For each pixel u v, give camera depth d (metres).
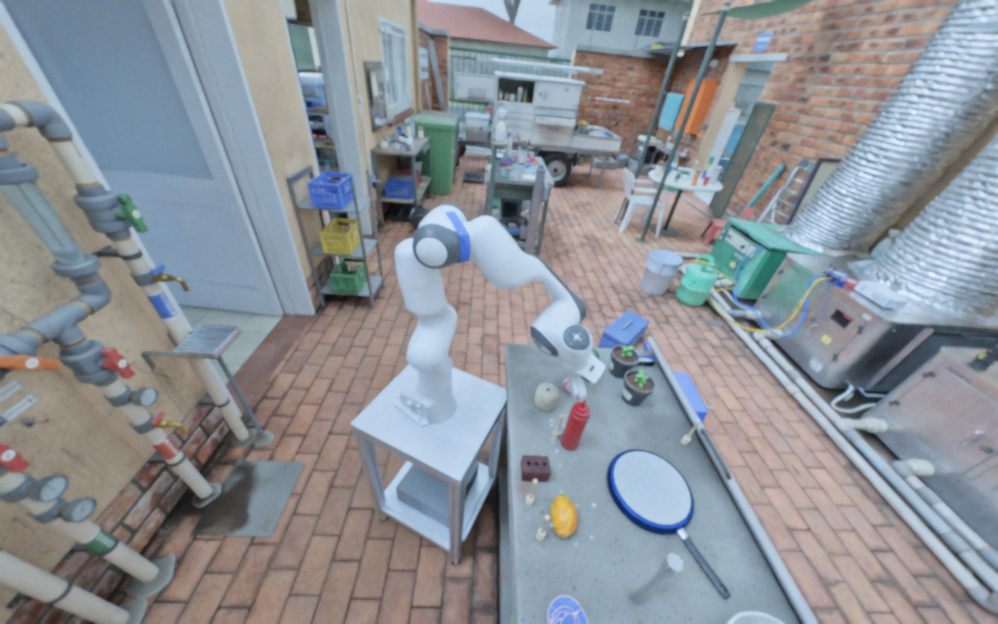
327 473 1.703
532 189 3.315
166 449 1.330
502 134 3.151
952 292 2.241
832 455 2.048
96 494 1.194
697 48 6.263
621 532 0.856
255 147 1.963
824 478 1.917
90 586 1.194
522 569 0.775
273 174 2.072
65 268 0.973
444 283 3.238
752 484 1.850
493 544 1.513
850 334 2.315
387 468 1.749
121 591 1.284
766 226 3.693
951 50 2.359
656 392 1.251
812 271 2.610
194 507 1.531
